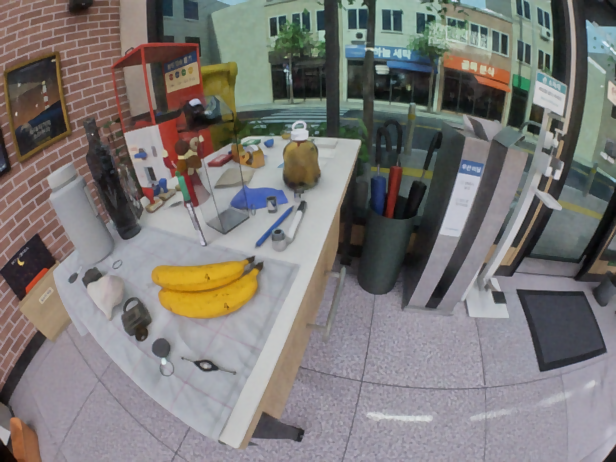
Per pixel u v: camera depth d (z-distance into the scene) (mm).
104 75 929
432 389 662
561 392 354
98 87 921
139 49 584
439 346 826
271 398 213
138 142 876
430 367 750
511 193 563
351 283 1208
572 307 707
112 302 228
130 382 638
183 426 538
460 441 430
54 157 738
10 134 356
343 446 522
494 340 770
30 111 458
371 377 758
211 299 236
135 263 328
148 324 227
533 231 872
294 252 356
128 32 873
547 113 503
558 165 515
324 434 569
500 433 380
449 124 705
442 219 724
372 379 750
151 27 850
